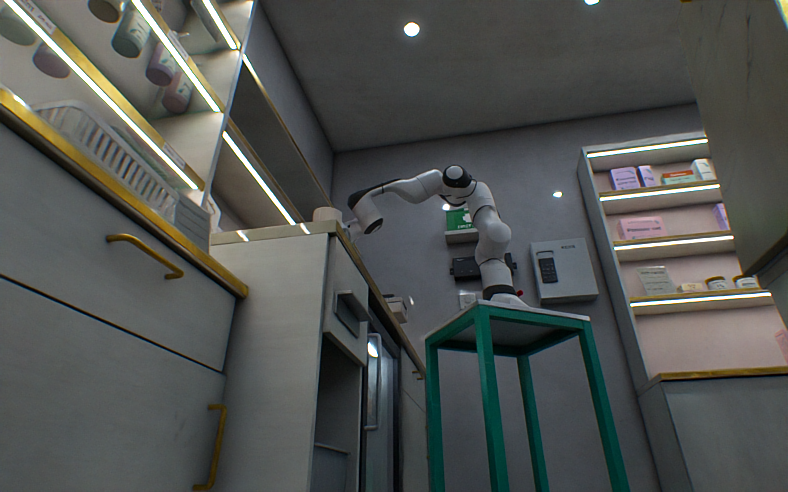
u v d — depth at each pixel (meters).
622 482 1.277
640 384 1.994
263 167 1.518
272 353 0.884
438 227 2.715
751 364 2.030
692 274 2.279
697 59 1.253
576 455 1.993
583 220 2.558
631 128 2.813
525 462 2.016
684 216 2.442
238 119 1.686
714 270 2.269
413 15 2.286
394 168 3.009
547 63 2.552
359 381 1.129
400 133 3.025
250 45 2.053
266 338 0.903
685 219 2.433
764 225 0.916
